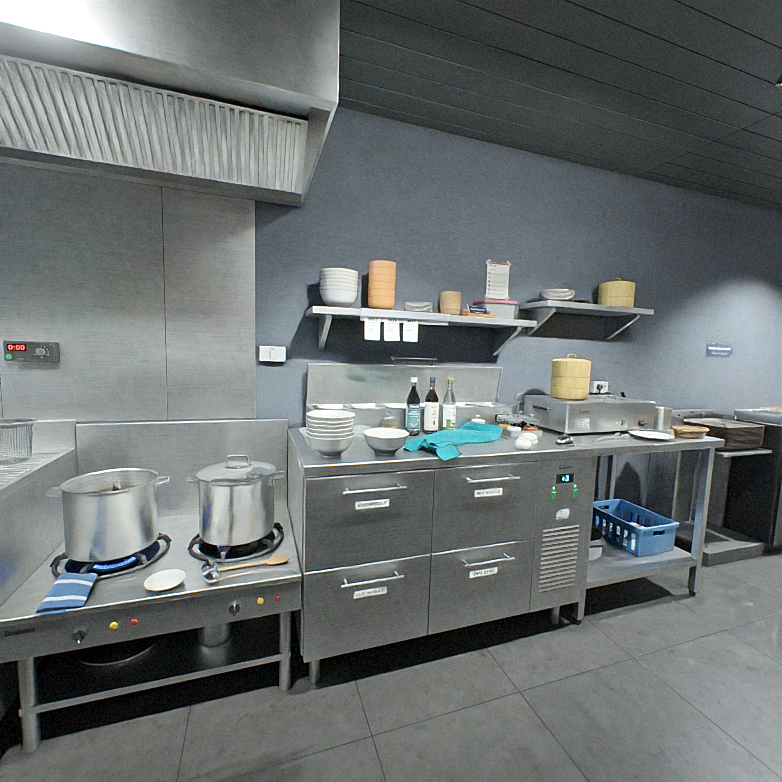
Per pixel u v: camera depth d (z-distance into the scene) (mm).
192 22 992
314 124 1482
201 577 1406
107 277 1735
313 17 1081
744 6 1345
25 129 1485
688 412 2913
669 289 2836
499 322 2095
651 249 2741
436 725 1417
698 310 2955
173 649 1526
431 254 2218
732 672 1703
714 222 2912
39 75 1374
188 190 1802
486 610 1732
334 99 1121
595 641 1863
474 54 1601
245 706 1467
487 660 1726
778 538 2733
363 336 2140
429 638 1847
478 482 1596
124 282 1758
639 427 2233
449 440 1819
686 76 1685
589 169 2503
